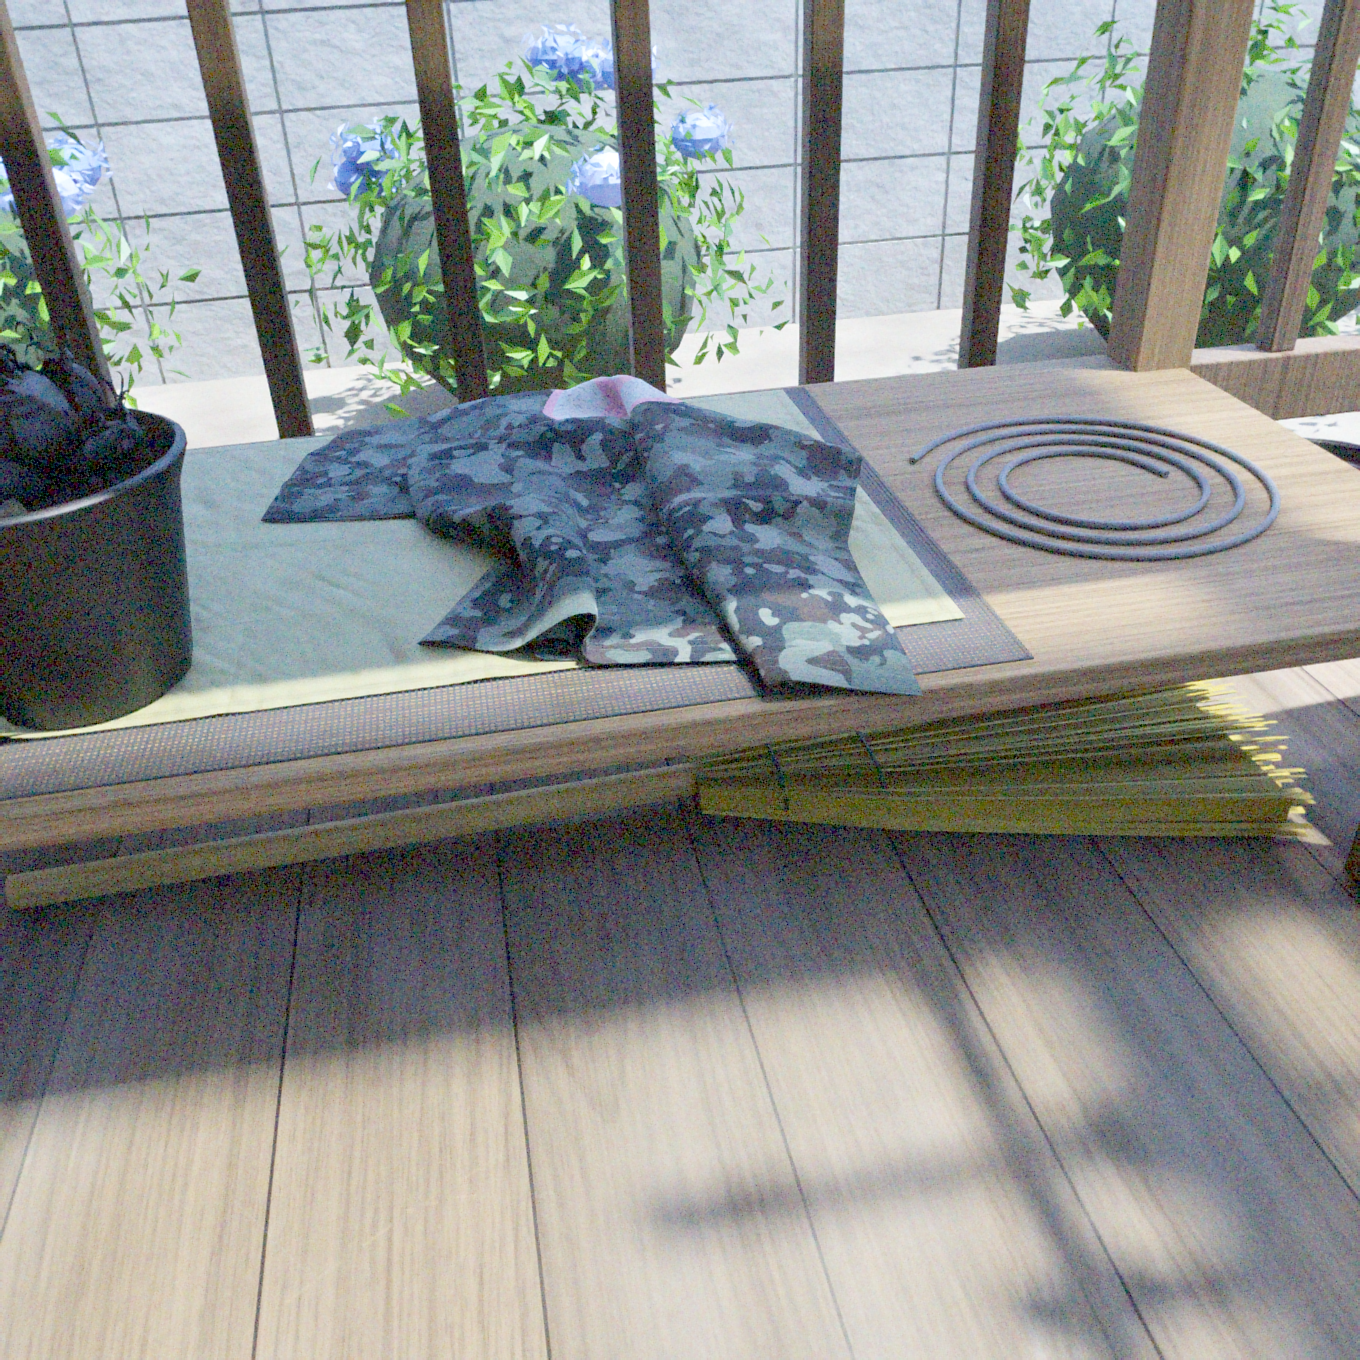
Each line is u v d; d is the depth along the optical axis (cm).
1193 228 82.6
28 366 51.1
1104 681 55.4
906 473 73.8
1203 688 82.0
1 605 48.5
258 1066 62.7
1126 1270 51.5
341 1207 55.6
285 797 50.5
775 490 67.8
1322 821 75.6
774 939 69.0
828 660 53.9
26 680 51.1
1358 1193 54.0
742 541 62.0
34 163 78.4
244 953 69.7
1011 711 82.1
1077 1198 54.5
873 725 54.2
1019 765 77.1
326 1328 50.8
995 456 75.4
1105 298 240.1
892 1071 60.9
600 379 82.6
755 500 64.7
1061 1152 56.6
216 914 72.5
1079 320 315.5
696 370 293.1
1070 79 236.8
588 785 77.4
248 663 57.4
